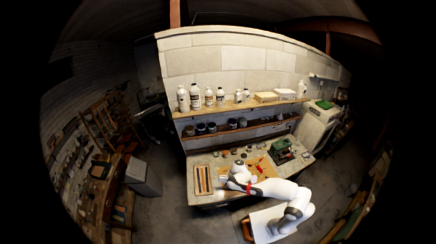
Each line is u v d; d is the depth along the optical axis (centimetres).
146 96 343.0
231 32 70.4
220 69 85.8
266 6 108.8
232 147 124.5
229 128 108.4
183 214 115.5
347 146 166.4
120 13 60.0
